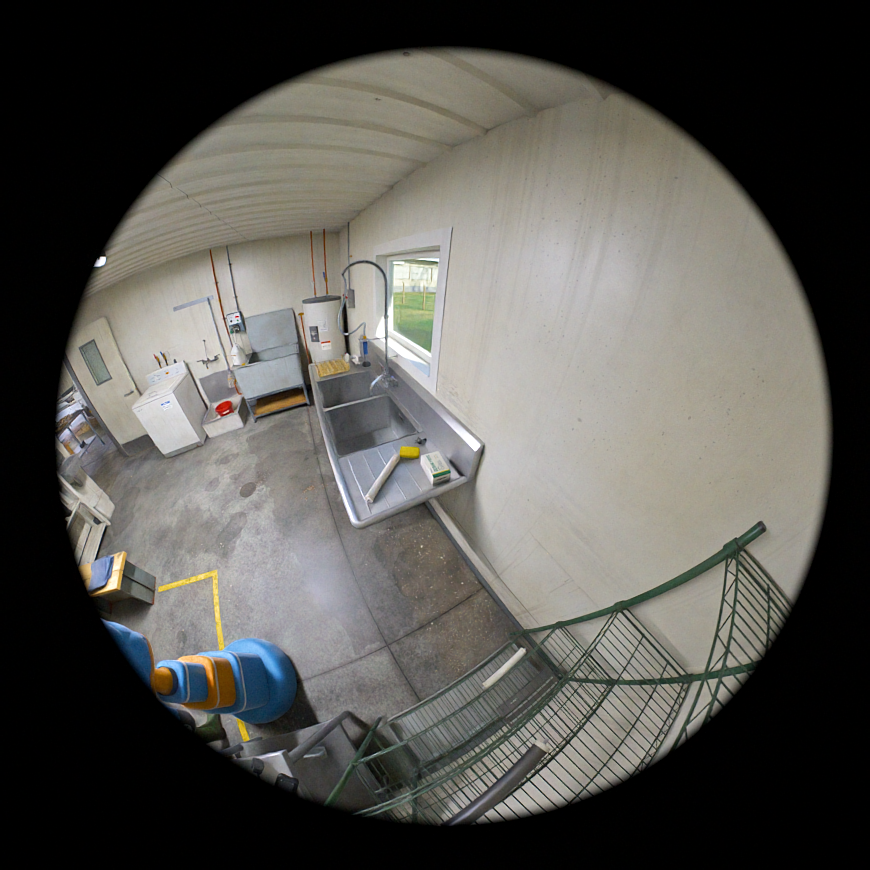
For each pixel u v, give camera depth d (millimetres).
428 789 136
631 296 360
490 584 1398
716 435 282
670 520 400
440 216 747
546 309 562
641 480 462
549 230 444
